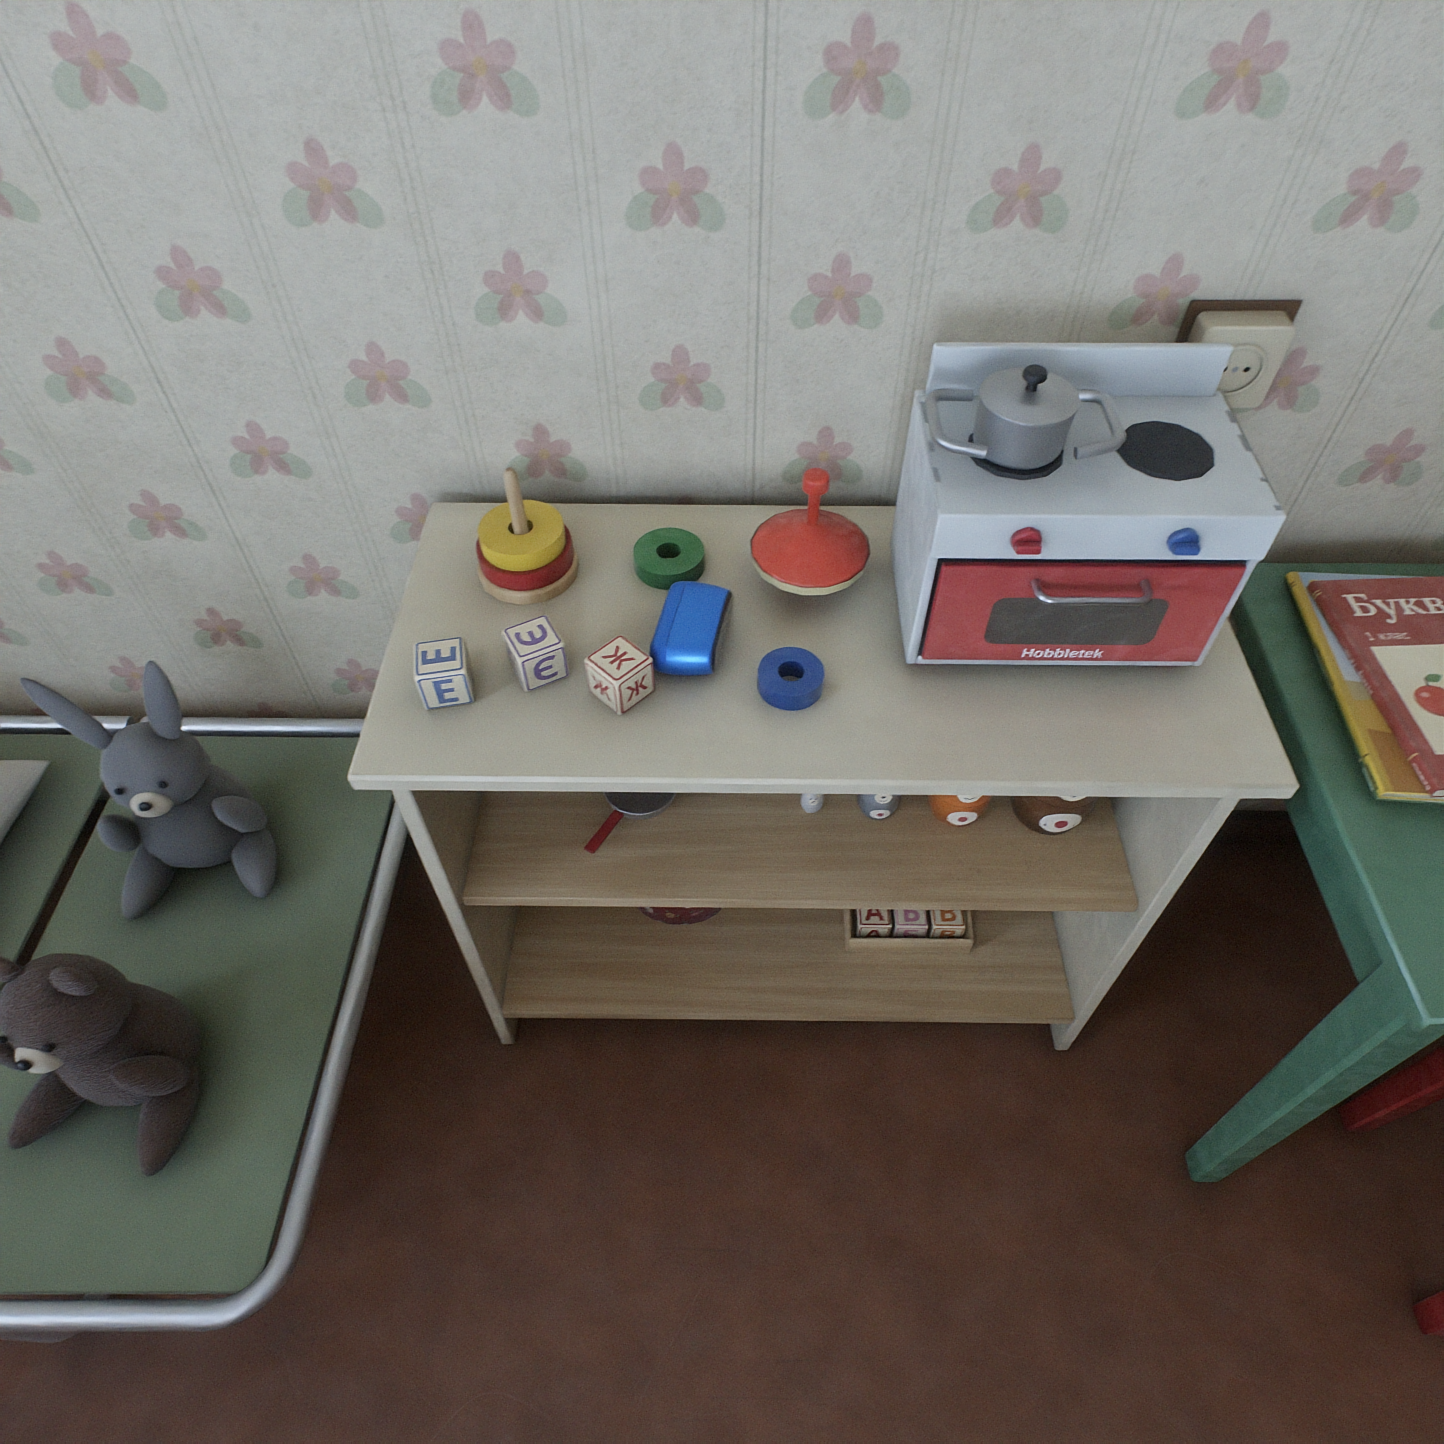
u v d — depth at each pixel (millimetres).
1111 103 726
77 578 1092
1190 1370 1046
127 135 750
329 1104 907
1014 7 682
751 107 730
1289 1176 1164
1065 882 1015
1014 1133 1192
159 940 1015
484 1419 1018
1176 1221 1133
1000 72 712
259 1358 1050
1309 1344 1061
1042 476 730
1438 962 744
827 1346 1057
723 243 805
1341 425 930
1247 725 806
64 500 1011
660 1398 1028
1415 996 729
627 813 1044
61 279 835
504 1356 1051
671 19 689
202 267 825
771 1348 1056
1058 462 736
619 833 1050
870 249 807
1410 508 1002
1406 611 930
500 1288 1090
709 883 1013
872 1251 1113
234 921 1029
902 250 808
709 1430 1012
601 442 950
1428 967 741
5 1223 853
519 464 970
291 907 1039
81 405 926
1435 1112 1210
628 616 881
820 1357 1051
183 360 890
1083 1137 1189
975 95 723
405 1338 1061
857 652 855
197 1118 906
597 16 688
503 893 1005
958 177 765
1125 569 737
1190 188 771
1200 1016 1283
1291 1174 1165
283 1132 899
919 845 1042
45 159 764
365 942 1005
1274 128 739
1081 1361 1050
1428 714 854
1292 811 968
